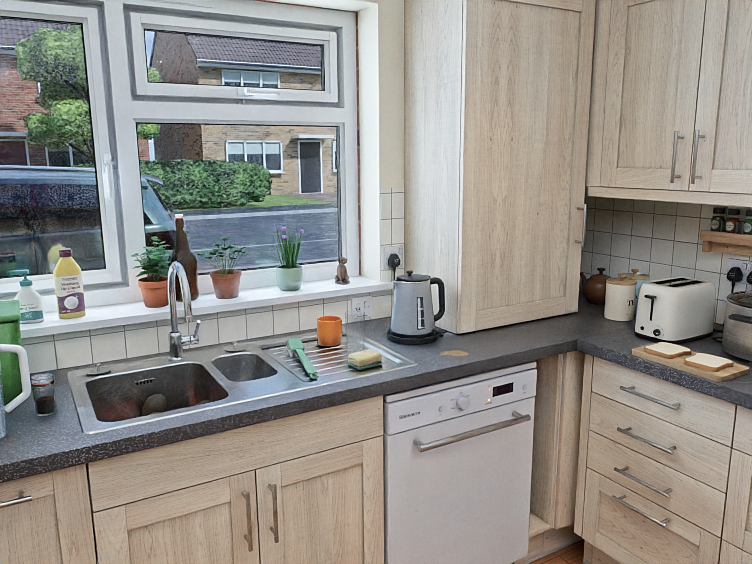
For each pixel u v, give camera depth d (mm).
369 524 1884
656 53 2107
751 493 1730
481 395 2004
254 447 1645
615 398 2092
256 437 1643
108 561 1499
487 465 2077
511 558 2217
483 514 2107
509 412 2087
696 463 1858
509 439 2109
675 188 2091
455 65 2071
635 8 2157
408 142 2362
